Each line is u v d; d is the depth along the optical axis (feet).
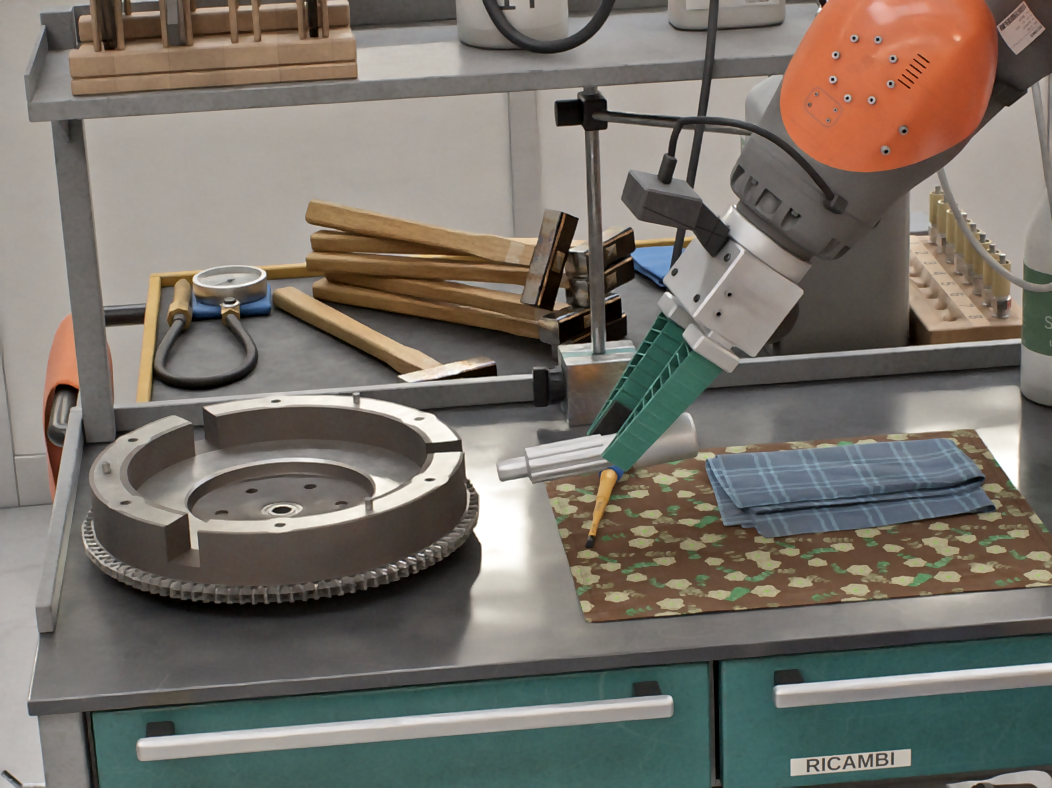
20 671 12.613
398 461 6.612
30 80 6.242
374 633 5.959
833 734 5.956
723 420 7.139
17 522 14.370
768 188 5.691
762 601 6.025
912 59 5.538
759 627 5.906
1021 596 6.004
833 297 7.762
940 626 5.875
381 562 6.101
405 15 6.906
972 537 6.323
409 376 7.696
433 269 8.354
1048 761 6.038
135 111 6.277
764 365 7.367
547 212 7.938
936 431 6.990
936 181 14.499
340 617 6.047
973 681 5.819
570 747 5.899
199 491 6.529
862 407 7.190
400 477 6.510
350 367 8.044
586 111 6.846
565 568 6.255
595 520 6.445
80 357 7.076
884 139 5.600
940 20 5.532
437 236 8.243
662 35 6.642
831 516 6.438
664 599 6.057
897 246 7.739
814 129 5.633
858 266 7.736
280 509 6.485
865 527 6.396
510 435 7.098
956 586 6.060
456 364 7.784
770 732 5.938
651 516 6.524
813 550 6.281
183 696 5.740
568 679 5.840
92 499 6.298
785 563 6.220
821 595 6.045
